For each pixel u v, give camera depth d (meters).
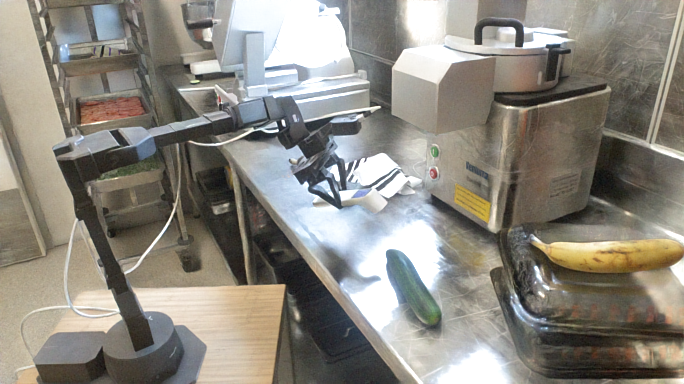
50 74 1.777
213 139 1.509
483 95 0.801
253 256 1.671
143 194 2.733
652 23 0.864
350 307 0.763
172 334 0.856
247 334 0.961
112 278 0.763
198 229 2.732
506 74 0.789
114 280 0.767
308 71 1.581
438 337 0.679
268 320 0.996
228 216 2.409
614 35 0.935
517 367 0.624
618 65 0.943
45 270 2.404
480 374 0.616
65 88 2.084
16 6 2.128
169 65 2.497
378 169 1.173
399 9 1.565
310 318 1.715
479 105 0.805
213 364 0.891
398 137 1.416
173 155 2.728
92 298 1.076
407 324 0.705
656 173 0.901
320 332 1.644
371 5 1.712
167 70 2.384
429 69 0.778
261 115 0.794
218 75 2.240
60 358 0.840
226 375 0.867
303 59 1.570
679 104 0.855
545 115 0.800
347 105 1.563
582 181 0.923
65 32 2.256
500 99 0.802
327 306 1.717
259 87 1.439
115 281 0.768
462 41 0.837
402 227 0.954
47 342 0.877
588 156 0.901
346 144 1.377
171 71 2.359
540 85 0.804
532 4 1.093
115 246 2.593
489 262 0.838
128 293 0.788
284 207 1.044
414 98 0.815
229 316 1.011
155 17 2.414
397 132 1.455
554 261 0.593
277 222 1.043
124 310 0.778
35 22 1.693
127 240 2.646
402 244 0.898
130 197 2.704
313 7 1.644
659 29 0.856
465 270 0.819
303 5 1.633
